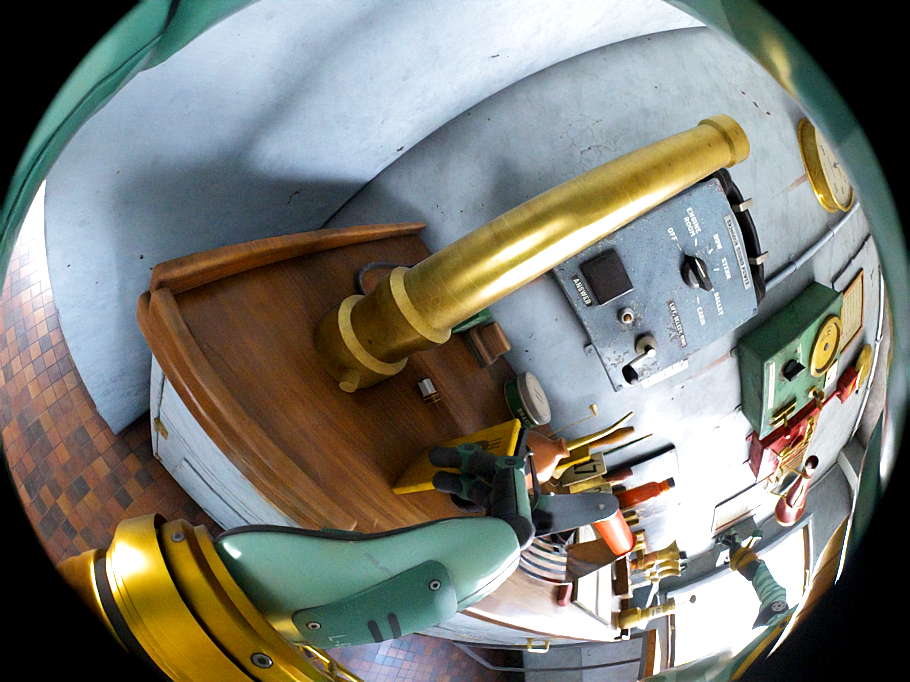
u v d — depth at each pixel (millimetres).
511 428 178
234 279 150
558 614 225
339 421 174
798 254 265
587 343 485
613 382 377
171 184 137
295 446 138
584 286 335
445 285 153
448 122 385
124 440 400
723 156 87
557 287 460
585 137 345
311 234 201
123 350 240
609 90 292
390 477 182
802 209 221
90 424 306
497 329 400
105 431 349
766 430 330
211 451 171
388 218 480
